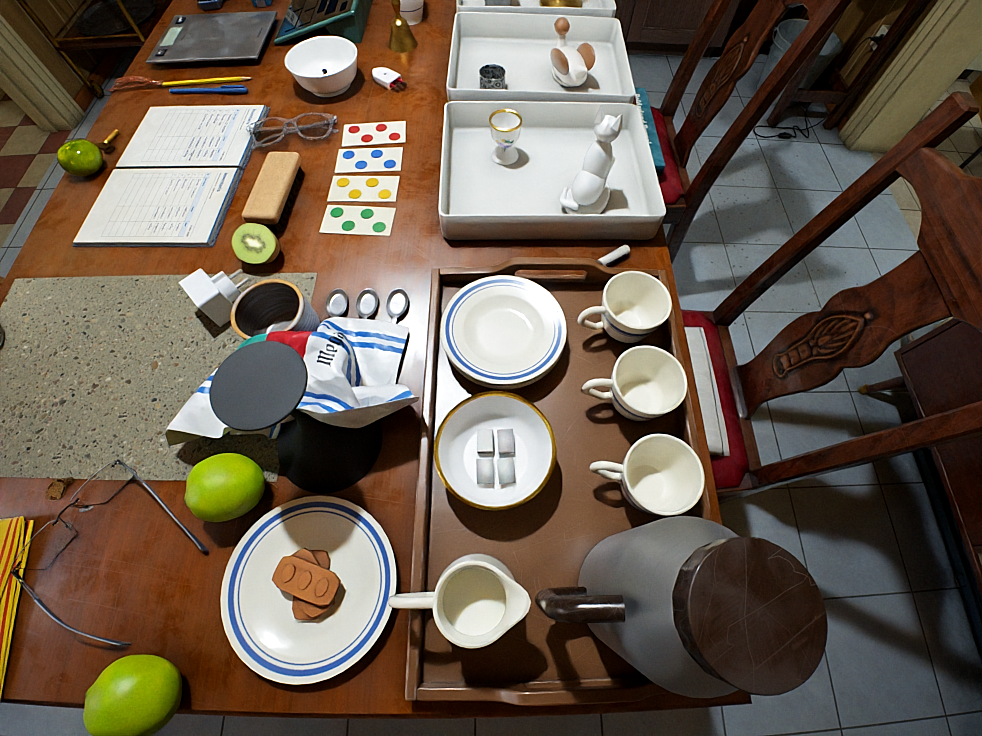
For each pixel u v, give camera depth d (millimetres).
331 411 442
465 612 371
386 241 600
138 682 338
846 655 1072
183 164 644
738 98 1985
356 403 443
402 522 452
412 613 393
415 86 741
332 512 439
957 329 1024
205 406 438
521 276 565
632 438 489
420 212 623
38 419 481
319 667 382
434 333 512
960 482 1014
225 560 430
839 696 1034
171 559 428
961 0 1320
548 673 394
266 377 334
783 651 208
